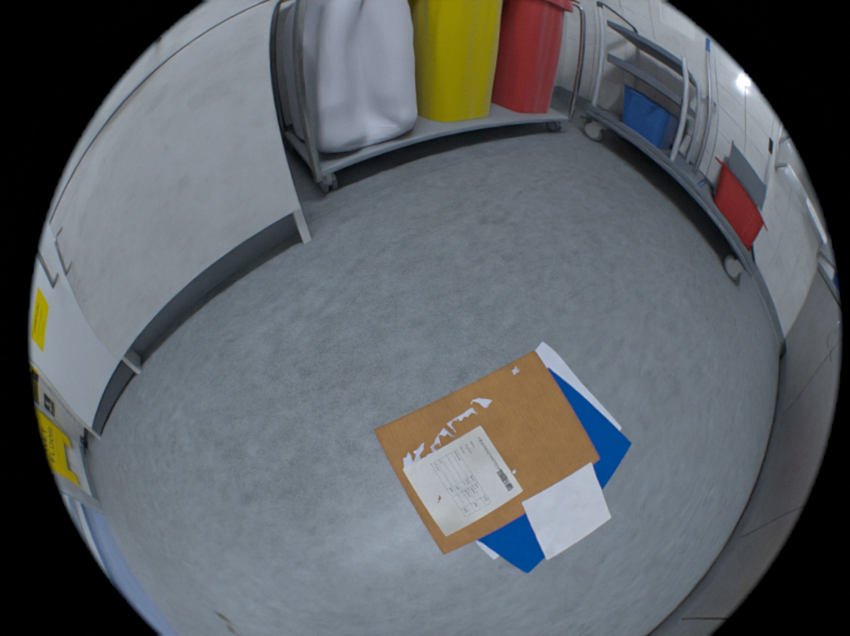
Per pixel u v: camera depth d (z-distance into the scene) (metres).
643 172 0.890
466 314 0.545
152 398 0.437
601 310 0.557
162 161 0.209
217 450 0.413
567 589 0.316
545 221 0.664
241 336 0.517
